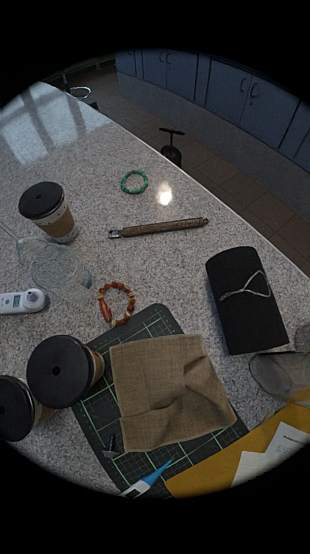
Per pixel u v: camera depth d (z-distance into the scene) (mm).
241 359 315
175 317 345
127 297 361
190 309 350
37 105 679
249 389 297
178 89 1622
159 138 1900
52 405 197
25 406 196
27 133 590
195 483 241
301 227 1451
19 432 185
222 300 293
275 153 1353
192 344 320
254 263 288
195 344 320
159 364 303
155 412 275
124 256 394
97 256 396
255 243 398
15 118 651
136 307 354
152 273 378
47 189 323
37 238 394
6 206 460
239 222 419
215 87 1348
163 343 323
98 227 423
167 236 410
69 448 267
